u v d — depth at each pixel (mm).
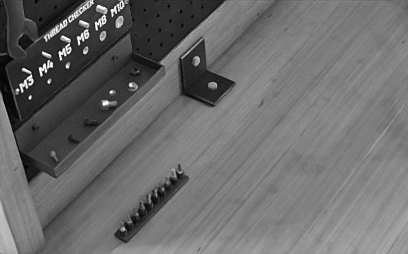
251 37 1397
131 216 1132
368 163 1183
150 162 1208
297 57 1354
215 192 1161
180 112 1279
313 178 1169
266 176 1176
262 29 1411
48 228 1133
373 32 1388
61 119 1075
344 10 1435
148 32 1175
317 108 1268
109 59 1115
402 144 1205
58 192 1128
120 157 1219
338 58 1347
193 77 1309
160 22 1191
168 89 1270
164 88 1259
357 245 1083
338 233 1099
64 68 1021
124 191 1172
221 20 1328
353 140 1216
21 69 956
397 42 1366
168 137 1242
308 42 1380
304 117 1256
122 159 1216
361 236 1093
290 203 1139
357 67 1329
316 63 1341
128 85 1117
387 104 1265
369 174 1168
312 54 1357
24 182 1023
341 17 1422
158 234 1115
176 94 1296
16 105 972
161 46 1217
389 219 1110
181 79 1292
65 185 1136
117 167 1205
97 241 1112
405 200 1131
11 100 972
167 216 1136
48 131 1062
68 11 997
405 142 1207
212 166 1196
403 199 1133
